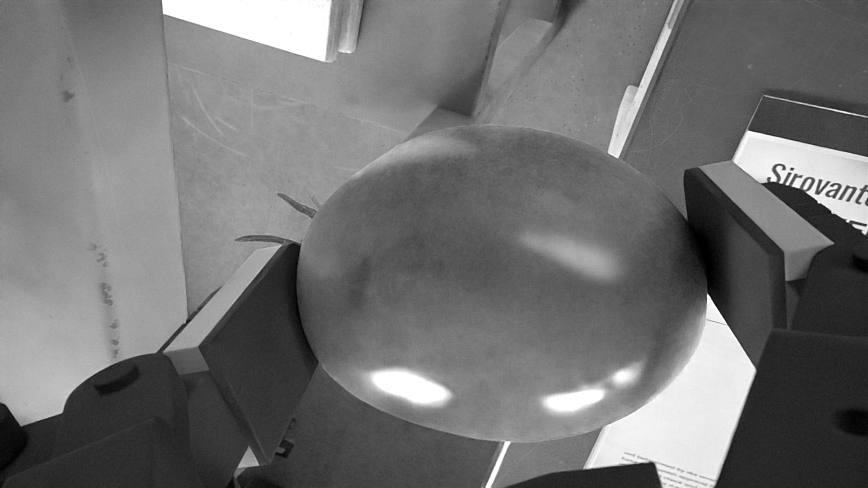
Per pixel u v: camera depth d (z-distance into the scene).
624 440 0.282
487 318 0.084
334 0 0.424
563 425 0.092
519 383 0.086
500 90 0.572
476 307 0.084
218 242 1.384
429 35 0.474
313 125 1.142
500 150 0.094
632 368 0.087
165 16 0.533
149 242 0.148
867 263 0.059
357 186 0.099
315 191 1.224
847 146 0.187
